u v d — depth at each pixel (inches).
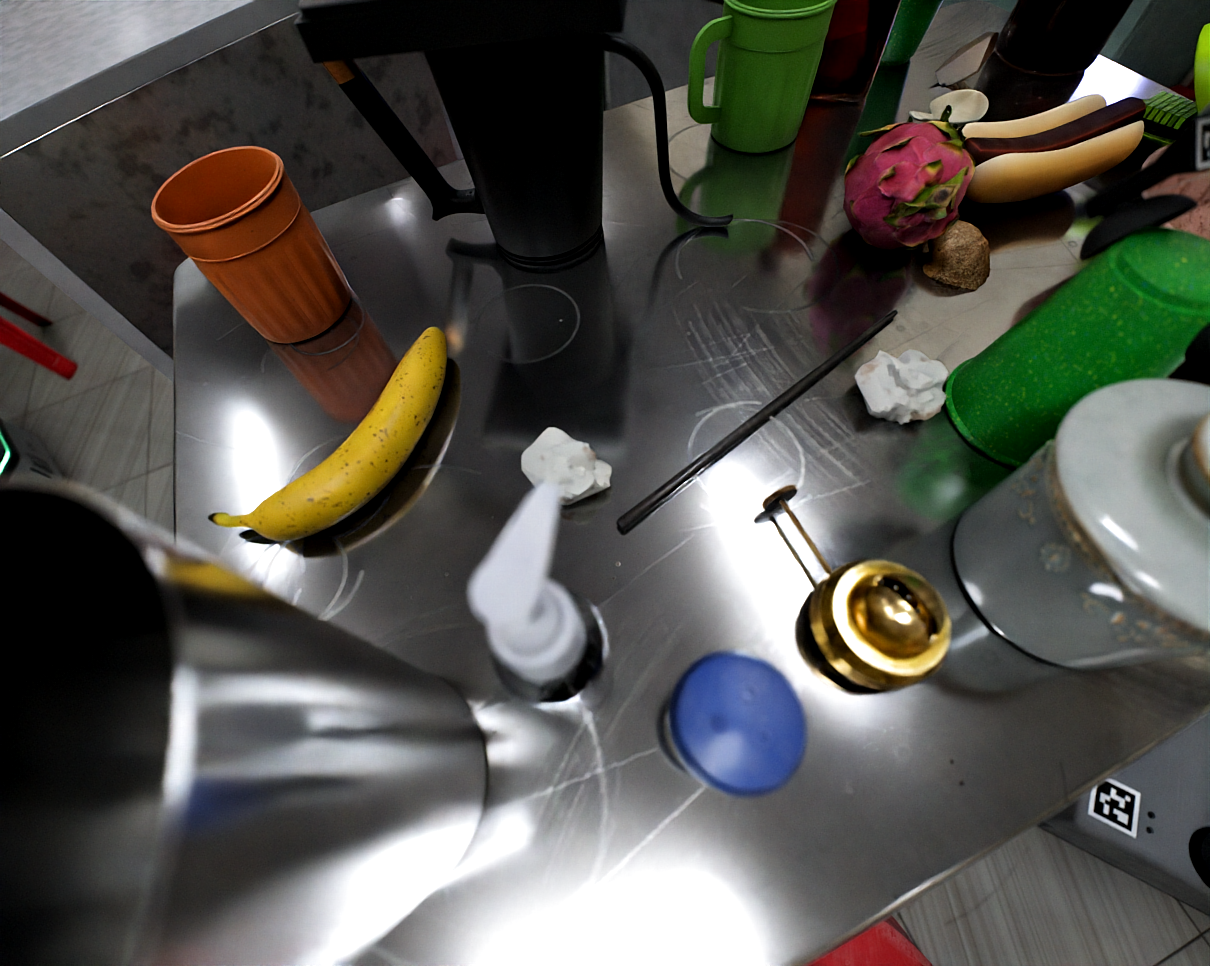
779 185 15.97
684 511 11.00
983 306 12.94
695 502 11.08
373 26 8.37
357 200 17.70
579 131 12.06
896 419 11.47
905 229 11.94
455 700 8.73
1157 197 8.03
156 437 52.13
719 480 11.27
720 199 15.88
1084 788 8.04
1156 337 7.93
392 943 7.92
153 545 3.19
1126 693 8.60
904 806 8.18
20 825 5.07
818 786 8.43
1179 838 24.84
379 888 4.79
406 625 10.36
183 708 2.64
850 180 13.01
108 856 5.83
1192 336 7.79
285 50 18.66
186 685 2.70
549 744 9.10
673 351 13.15
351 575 10.99
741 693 6.69
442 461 12.16
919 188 11.11
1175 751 26.62
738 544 10.54
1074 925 28.23
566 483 10.68
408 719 5.86
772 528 10.64
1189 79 55.16
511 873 8.24
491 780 8.91
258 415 13.40
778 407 11.81
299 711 3.69
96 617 5.24
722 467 11.42
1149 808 25.58
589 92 11.56
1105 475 6.86
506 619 4.33
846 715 8.89
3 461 43.95
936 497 10.63
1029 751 8.36
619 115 18.74
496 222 14.33
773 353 12.81
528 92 10.78
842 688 9.10
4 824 4.93
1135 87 17.07
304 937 3.56
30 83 15.87
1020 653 9.08
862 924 7.53
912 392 10.80
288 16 18.10
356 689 4.83
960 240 12.93
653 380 12.76
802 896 7.76
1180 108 14.53
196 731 2.66
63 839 5.43
